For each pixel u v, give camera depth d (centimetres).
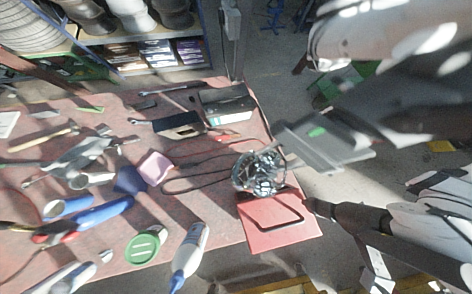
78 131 62.3
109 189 54.2
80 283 36.1
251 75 193.1
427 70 7.1
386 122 8.8
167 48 153.3
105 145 59.8
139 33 133.1
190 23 136.8
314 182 136.7
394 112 8.7
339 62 24.6
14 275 43.7
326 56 20.6
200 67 188.1
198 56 172.2
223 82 77.1
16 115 66.2
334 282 107.1
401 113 8.1
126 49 156.1
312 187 134.8
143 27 130.4
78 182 48.8
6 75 156.5
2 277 43.5
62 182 55.0
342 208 26.0
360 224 21.9
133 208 51.7
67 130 62.0
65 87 144.8
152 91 71.6
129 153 60.1
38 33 113.1
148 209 51.6
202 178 56.3
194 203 52.6
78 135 63.1
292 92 181.9
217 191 54.4
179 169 55.7
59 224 31.7
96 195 53.3
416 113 7.1
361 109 9.9
